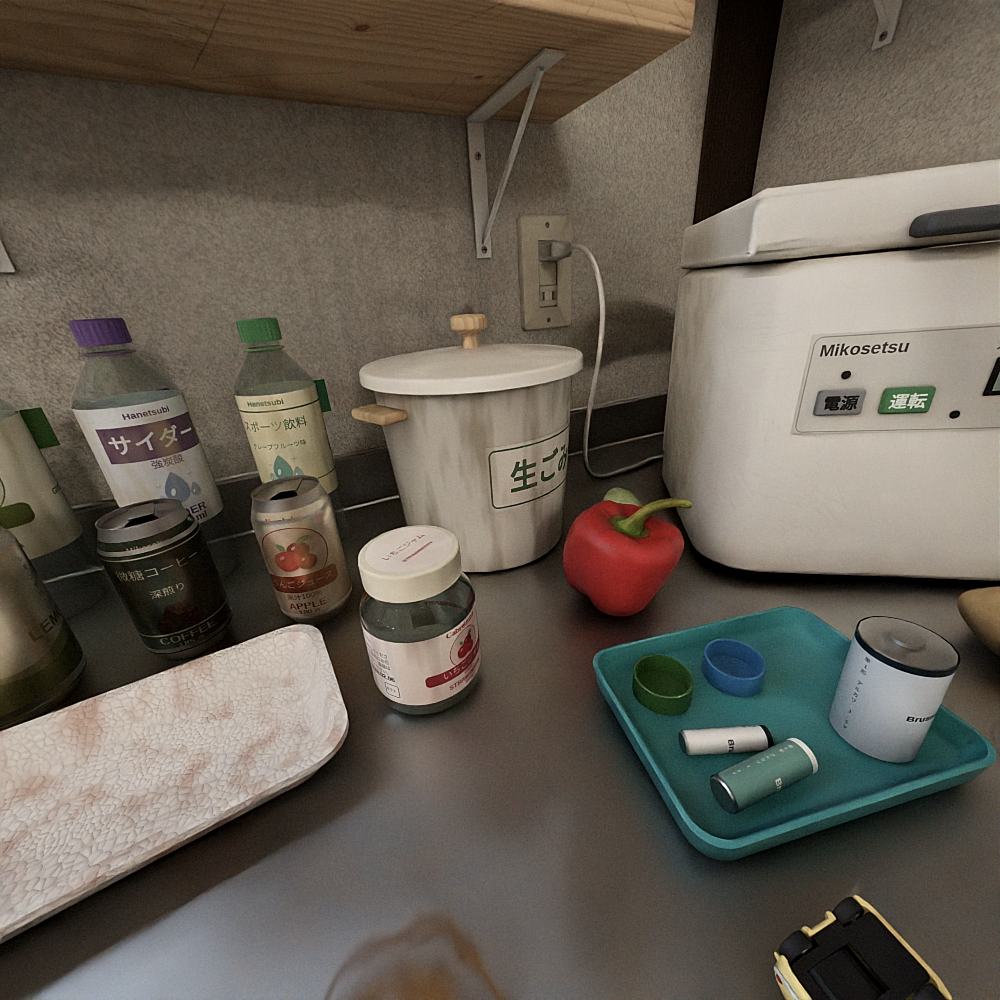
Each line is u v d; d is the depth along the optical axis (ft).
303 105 1.303
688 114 1.823
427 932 0.575
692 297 1.289
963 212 0.770
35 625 0.887
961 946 0.543
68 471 1.358
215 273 1.344
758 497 1.072
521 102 1.390
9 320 1.201
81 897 0.616
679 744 0.766
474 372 1.013
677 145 1.848
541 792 0.718
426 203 1.521
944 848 0.628
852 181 0.821
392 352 1.637
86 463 1.369
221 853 0.675
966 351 0.886
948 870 0.606
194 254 1.309
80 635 1.151
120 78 1.117
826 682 0.862
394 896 0.612
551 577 1.235
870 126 1.668
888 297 0.869
